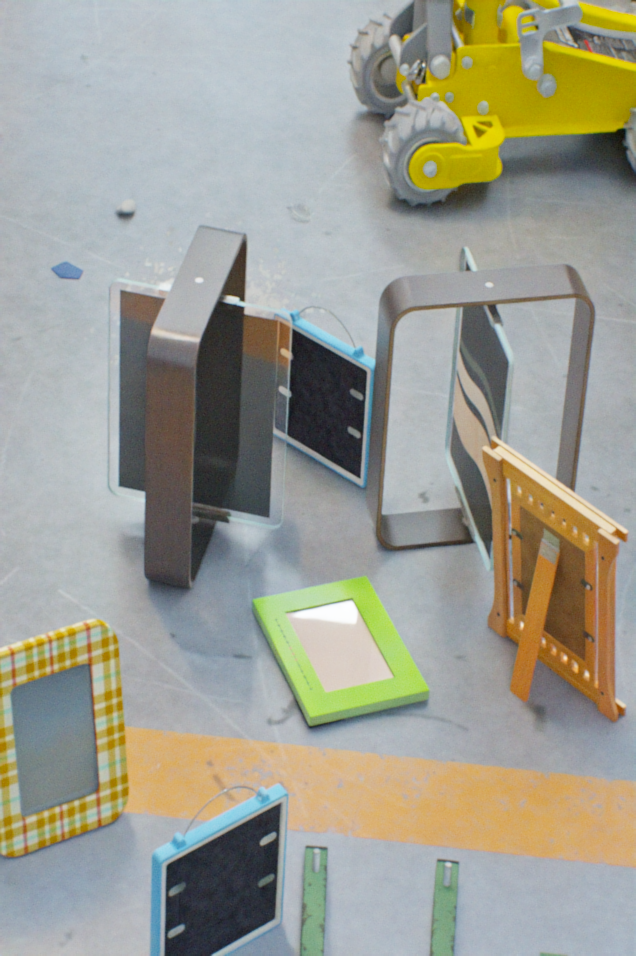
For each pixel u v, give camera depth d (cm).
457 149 377.6
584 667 302.2
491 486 298.7
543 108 387.5
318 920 272.2
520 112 387.1
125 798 284.4
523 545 300.3
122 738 281.7
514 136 386.8
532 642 300.4
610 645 296.0
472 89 383.5
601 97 388.5
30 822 279.4
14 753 275.6
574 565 294.1
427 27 380.0
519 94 385.5
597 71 386.1
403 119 377.8
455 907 274.7
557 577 297.9
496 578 306.9
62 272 365.0
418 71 385.0
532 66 380.8
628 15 400.3
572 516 290.0
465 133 386.6
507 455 295.3
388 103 400.1
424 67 384.4
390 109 400.8
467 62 379.9
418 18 382.4
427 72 382.9
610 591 291.0
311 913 272.9
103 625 276.0
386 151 379.5
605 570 288.7
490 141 379.8
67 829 282.0
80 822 282.5
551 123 389.1
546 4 394.3
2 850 278.8
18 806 278.0
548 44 381.4
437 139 377.1
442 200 382.7
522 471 293.5
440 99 383.3
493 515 301.1
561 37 387.9
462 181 380.5
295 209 380.7
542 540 296.1
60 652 274.4
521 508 297.1
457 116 385.3
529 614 299.9
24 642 272.9
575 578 295.2
